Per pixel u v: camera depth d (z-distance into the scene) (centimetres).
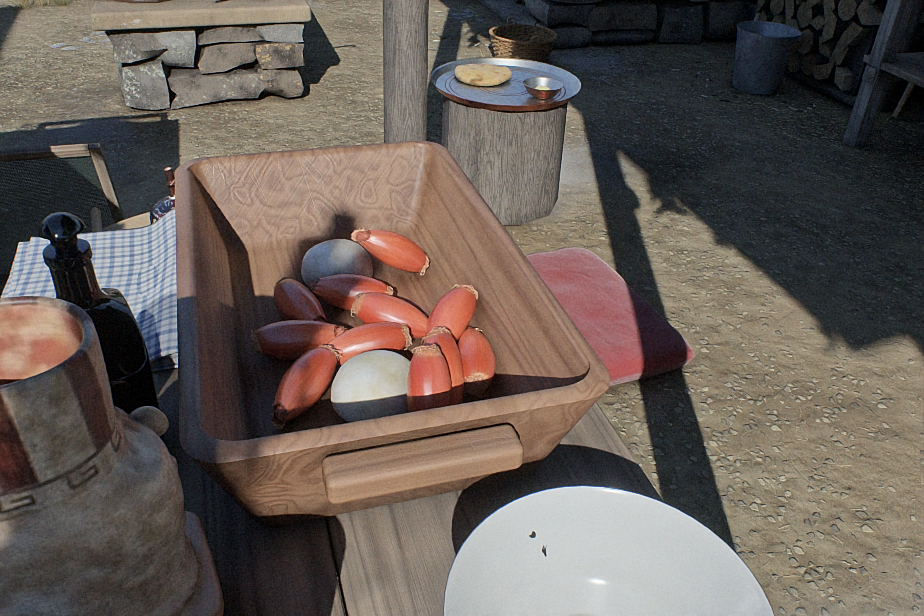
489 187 216.5
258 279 87.5
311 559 59.2
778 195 248.0
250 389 71.4
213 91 290.2
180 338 61.9
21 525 38.1
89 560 41.2
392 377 67.7
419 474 53.1
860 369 174.1
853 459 150.3
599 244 216.6
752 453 150.6
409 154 95.9
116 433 41.2
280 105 296.2
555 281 187.7
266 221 93.1
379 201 96.5
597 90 325.6
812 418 159.8
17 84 305.3
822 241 223.6
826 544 132.9
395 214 97.5
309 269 84.8
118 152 255.0
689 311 190.8
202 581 49.9
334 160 93.5
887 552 131.9
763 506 139.5
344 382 67.6
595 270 192.4
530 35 363.7
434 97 310.3
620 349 165.6
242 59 288.6
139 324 81.1
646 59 366.0
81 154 162.3
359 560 59.3
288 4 279.9
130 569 43.3
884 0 297.6
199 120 280.7
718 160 269.4
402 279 88.8
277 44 284.5
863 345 181.8
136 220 174.1
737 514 137.8
